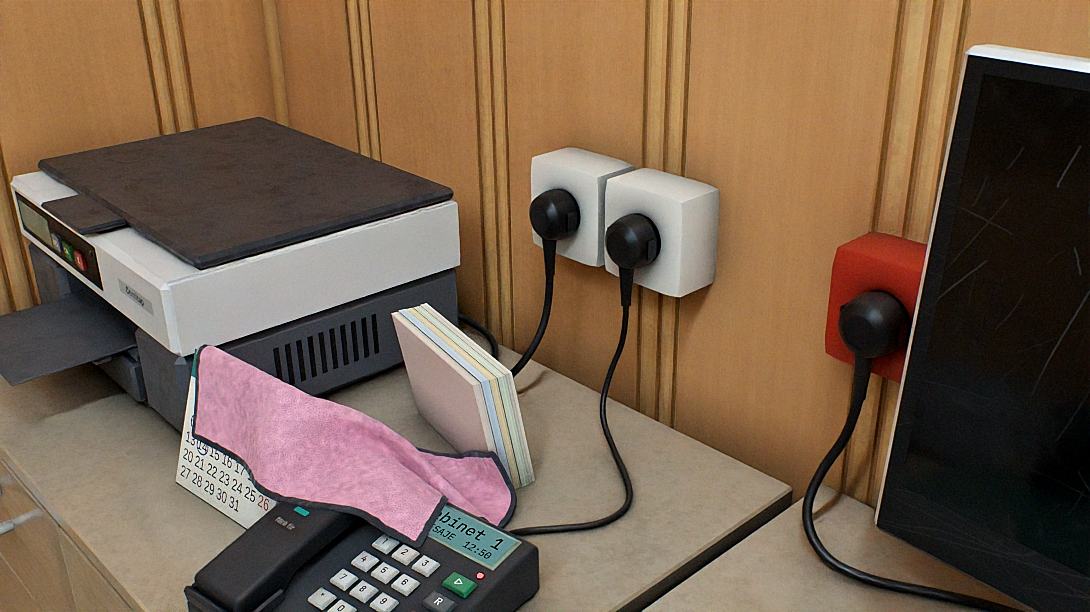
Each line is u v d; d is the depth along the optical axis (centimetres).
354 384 98.5
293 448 74.0
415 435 90.1
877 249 70.4
